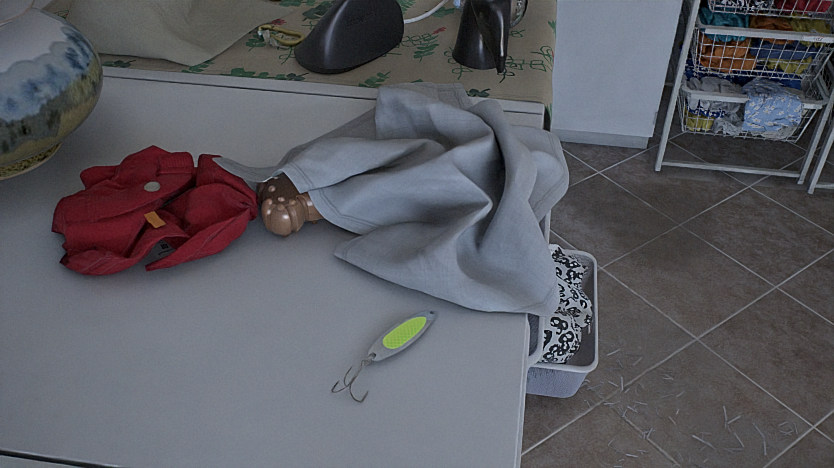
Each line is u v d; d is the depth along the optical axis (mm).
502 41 770
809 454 1690
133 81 799
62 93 625
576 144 2608
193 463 456
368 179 596
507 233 576
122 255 574
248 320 544
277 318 545
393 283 573
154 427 475
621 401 1796
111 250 571
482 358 519
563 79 2414
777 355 1905
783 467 1665
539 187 664
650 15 2248
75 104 637
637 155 2560
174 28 857
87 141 714
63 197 594
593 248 2205
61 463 462
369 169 614
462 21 816
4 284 570
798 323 1987
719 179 2461
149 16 830
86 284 570
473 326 541
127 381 502
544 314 551
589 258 1904
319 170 592
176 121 741
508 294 552
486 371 510
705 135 2655
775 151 2583
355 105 765
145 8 832
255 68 820
